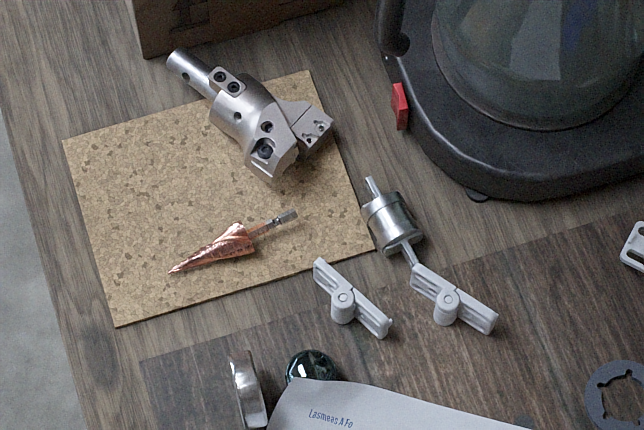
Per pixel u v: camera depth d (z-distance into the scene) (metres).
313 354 0.884
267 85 0.987
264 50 1.002
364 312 0.901
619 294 0.930
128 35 1.007
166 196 0.953
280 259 0.935
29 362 1.852
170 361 0.910
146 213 0.948
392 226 0.918
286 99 0.982
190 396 0.901
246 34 1.007
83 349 0.914
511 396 0.902
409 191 0.959
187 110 0.979
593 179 0.937
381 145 0.973
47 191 0.958
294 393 0.878
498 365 0.910
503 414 0.897
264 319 0.923
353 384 0.888
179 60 0.958
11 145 0.972
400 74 0.950
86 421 0.895
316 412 0.889
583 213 0.954
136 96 0.987
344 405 0.892
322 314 0.923
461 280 0.933
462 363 0.910
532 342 0.916
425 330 0.919
